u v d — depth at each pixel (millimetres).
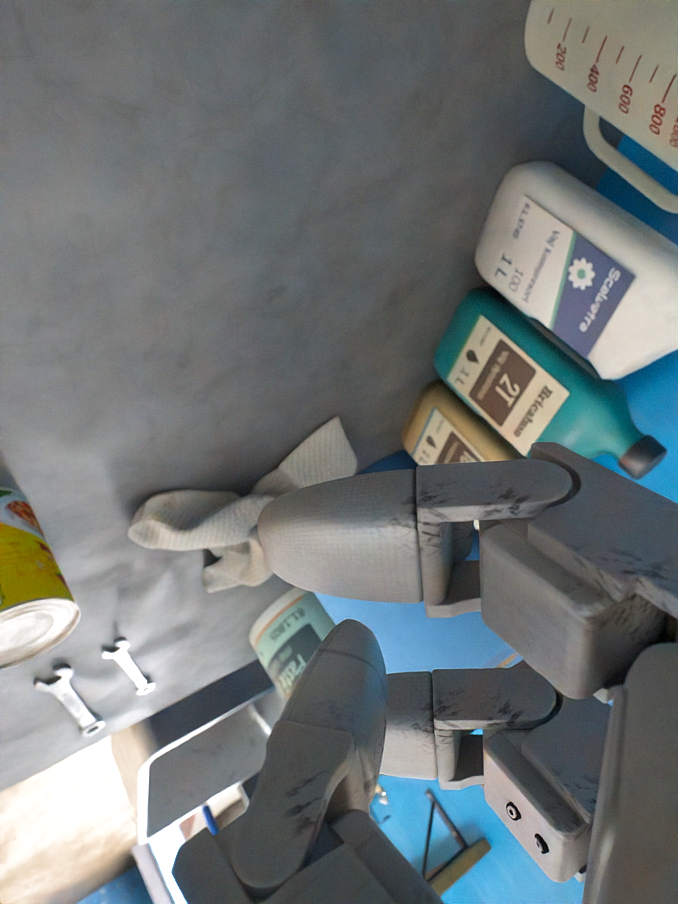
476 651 650
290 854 90
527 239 524
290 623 880
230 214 400
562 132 532
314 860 92
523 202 514
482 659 645
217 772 1637
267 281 459
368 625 720
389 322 582
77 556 560
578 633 91
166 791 1578
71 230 348
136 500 552
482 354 615
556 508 104
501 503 106
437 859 1301
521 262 537
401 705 144
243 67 339
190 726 1131
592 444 557
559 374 560
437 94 428
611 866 64
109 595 636
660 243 466
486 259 569
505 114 478
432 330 634
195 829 6359
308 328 522
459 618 667
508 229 536
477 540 717
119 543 583
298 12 336
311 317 515
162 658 818
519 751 133
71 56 290
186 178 366
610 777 70
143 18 296
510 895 1122
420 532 110
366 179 445
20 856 3819
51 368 405
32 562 418
